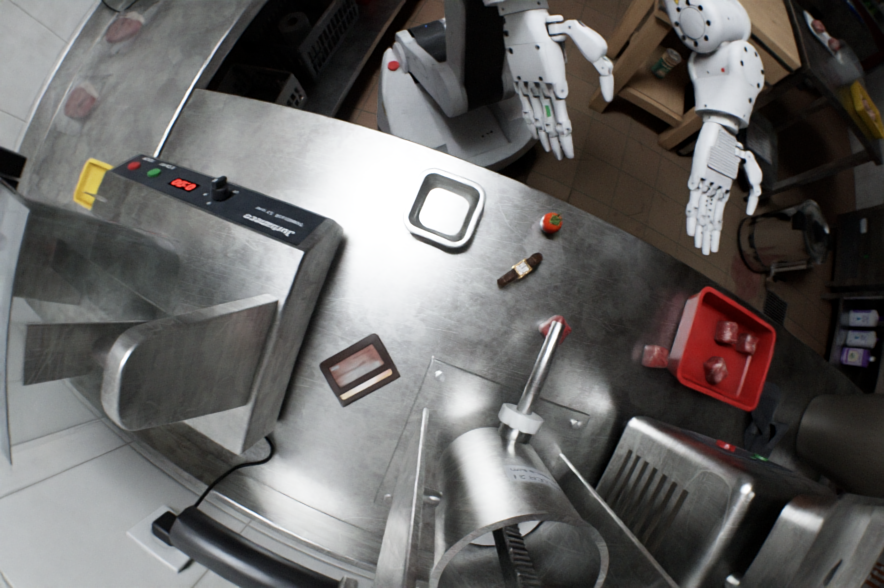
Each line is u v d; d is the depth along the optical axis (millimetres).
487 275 497
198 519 132
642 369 494
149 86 506
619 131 1416
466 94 805
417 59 896
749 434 488
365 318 496
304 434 491
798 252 1016
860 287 1082
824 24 816
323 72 1182
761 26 537
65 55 436
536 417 408
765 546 171
